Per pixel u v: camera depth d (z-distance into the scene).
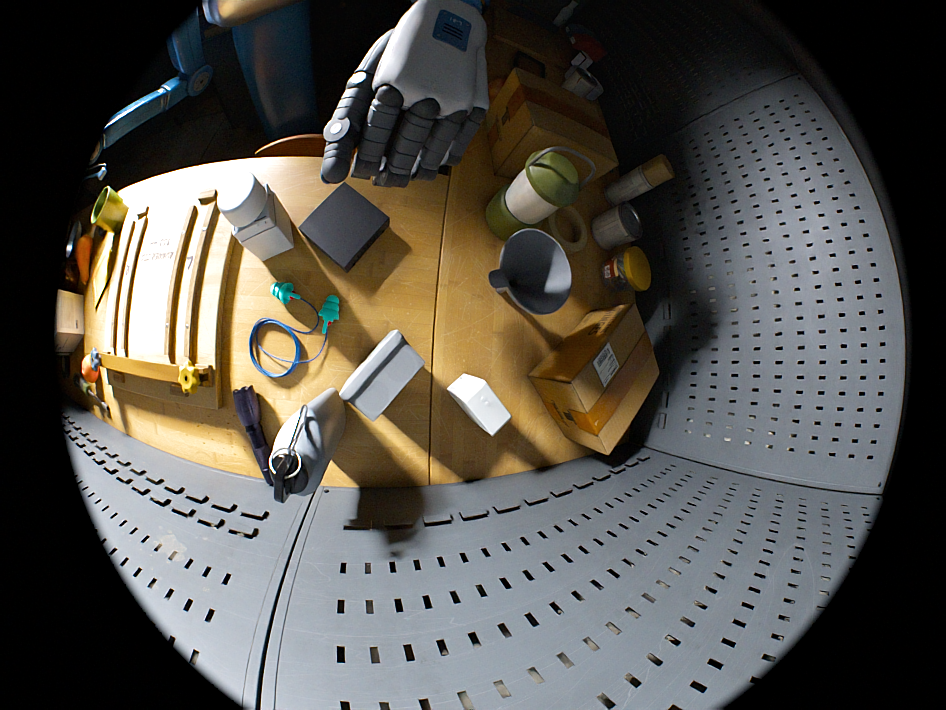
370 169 0.167
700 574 0.114
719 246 0.355
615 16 0.387
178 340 0.185
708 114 0.285
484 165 0.420
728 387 0.335
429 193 0.376
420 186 0.370
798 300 0.194
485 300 0.411
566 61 0.599
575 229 0.497
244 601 0.060
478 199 0.412
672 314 0.479
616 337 0.372
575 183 0.282
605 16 0.431
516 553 0.211
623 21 0.370
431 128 0.165
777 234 0.220
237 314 0.250
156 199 0.129
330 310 0.291
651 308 0.537
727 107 0.227
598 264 0.530
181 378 0.160
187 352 0.188
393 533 0.227
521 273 0.366
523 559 0.201
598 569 0.172
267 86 0.359
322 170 0.135
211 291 0.216
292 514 0.203
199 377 0.188
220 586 0.056
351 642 0.076
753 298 0.290
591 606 0.125
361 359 0.330
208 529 0.104
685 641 0.051
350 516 0.239
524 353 0.437
